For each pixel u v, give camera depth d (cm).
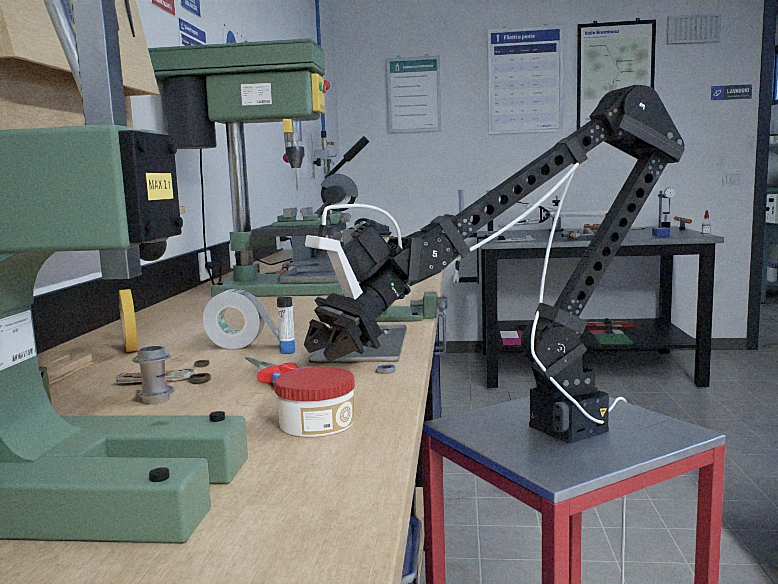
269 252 270.1
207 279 203.3
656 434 111.5
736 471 269.0
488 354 377.8
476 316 459.9
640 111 105.1
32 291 66.0
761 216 429.2
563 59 426.5
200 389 97.0
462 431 116.0
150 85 152.0
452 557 216.0
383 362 107.6
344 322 95.6
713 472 110.0
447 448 114.7
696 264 439.4
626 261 443.6
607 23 419.2
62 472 58.0
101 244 55.7
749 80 417.6
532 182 109.0
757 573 201.5
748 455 283.3
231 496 63.5
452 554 217.7
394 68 437.2
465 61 432.7
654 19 417.3
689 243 353.9
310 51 165.1
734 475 265.6
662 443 107.8
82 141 54.4
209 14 217.0
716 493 111.0
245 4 254.5
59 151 54.7
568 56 425.9
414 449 73.8
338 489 64.1
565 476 97.4
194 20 204.5
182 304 166.7
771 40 411.5
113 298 148.1
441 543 123.5
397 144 445.9
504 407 127.0
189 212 197.9
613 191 437.0
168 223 60.7
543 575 96.5
